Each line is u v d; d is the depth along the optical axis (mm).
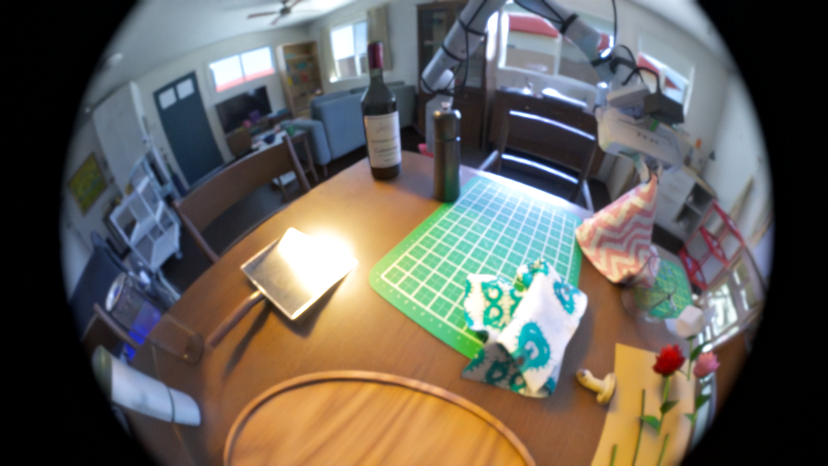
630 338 158
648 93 143
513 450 90
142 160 788
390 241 318
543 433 109
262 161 467
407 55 2469
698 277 602
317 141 1718
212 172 2642
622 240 249
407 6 1895
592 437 84
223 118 2337
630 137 194
